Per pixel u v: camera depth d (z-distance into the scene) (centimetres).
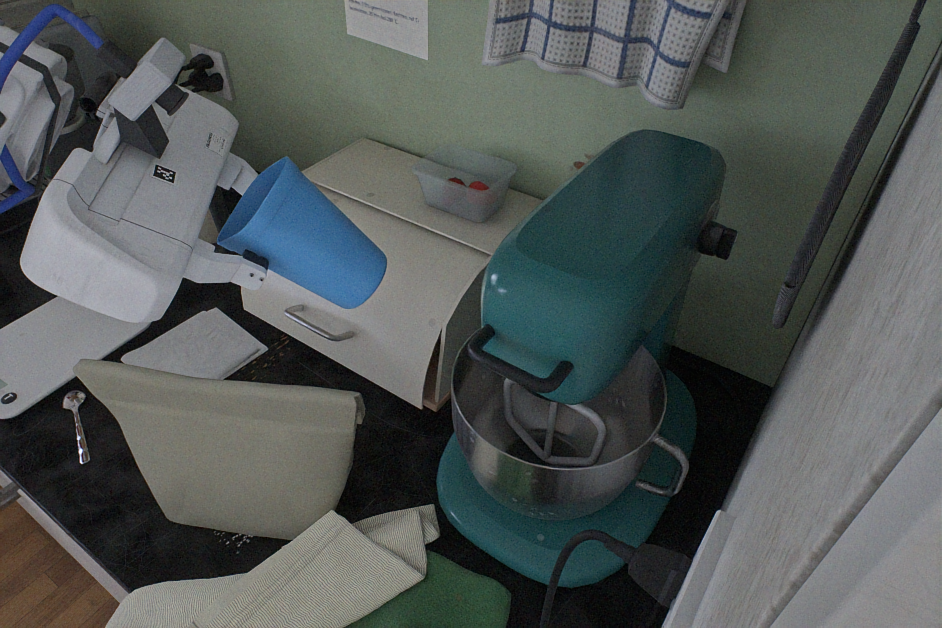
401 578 61.3
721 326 82.4
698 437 77.1
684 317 85.0
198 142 41.9
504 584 63.5
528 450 70.1
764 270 74.5
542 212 51.3
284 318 86.5
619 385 67.1
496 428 69.7
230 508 64.9
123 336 87.8
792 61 60.6
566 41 66.2
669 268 51.1
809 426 19.1
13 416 77.8
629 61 64.2
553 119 79.6
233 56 109.8
